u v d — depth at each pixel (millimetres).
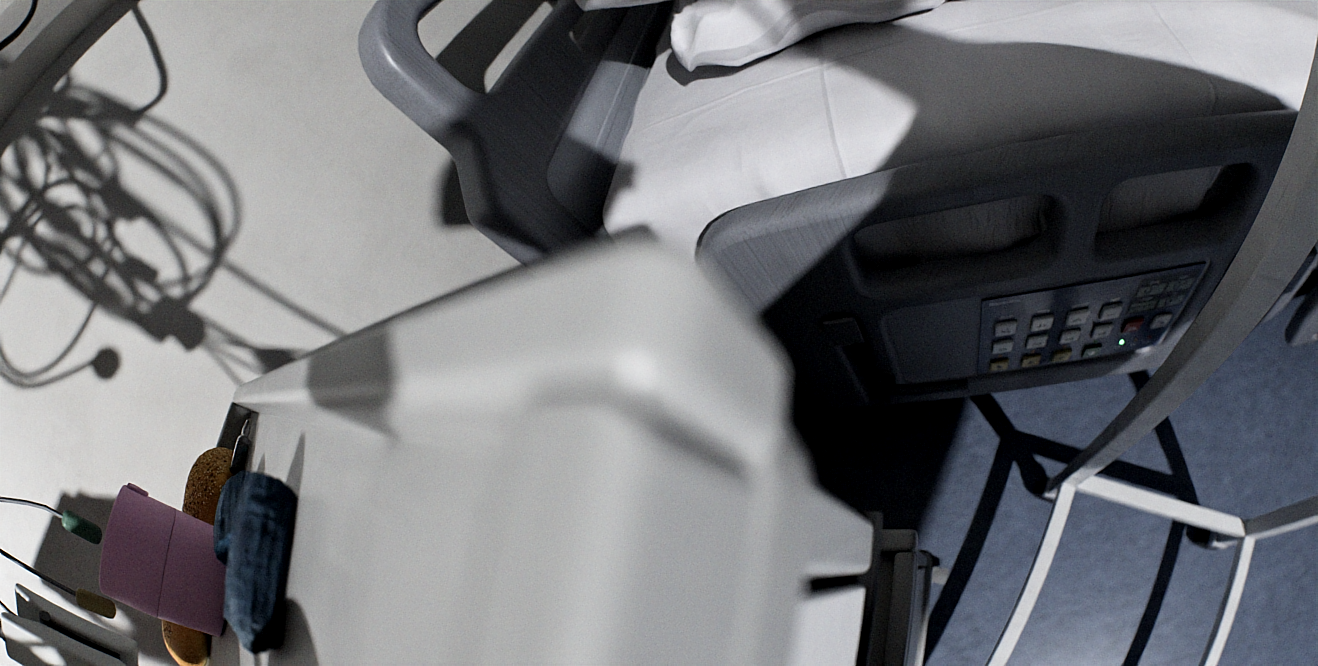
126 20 175
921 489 811
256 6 316
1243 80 115
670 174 439
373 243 469
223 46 291
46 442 131
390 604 62
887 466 878
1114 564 489
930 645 639
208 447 282
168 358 259
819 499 83
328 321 414
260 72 338
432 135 395
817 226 340
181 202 274
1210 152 147
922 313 427
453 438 64
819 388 624
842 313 451
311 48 390
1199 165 161
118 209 213
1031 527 636
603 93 590
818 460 976
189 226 283
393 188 495
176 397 262
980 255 357
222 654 123
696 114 469
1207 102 149
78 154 164
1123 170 201
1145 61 179
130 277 228
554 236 472
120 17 167
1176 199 229
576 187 520
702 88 491
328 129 419
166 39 227
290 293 379
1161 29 170
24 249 119
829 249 361
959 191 273
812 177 367
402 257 501
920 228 388
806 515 51
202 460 195
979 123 276
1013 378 500
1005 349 440
